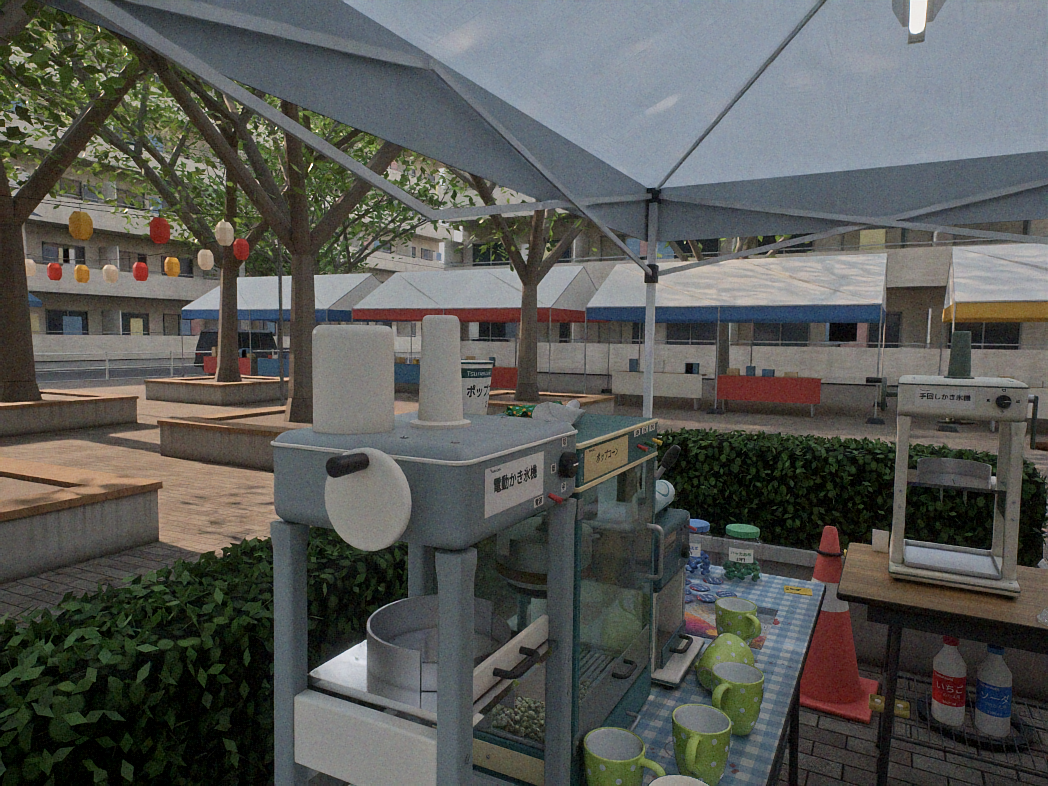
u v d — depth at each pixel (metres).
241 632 1.484
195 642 1.392
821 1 1.872
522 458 0.872
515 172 1.815
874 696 2.330
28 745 1.137
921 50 1.944
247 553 1.893
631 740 1.149
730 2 1.680
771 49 2.034
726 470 3.511
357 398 0.857
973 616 1.954
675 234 2.733
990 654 2.166
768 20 1.855
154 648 1.310
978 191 2.287
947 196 2.325
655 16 1.605
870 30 1.926
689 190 2.698
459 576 0.768
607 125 2.082
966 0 1.792
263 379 15.939
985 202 2.280
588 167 2.228
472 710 0.804
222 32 1.032
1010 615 1.965
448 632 0.779
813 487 3.340
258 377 16.050
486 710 0.855
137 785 1.287
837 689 2.835
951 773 2.443
